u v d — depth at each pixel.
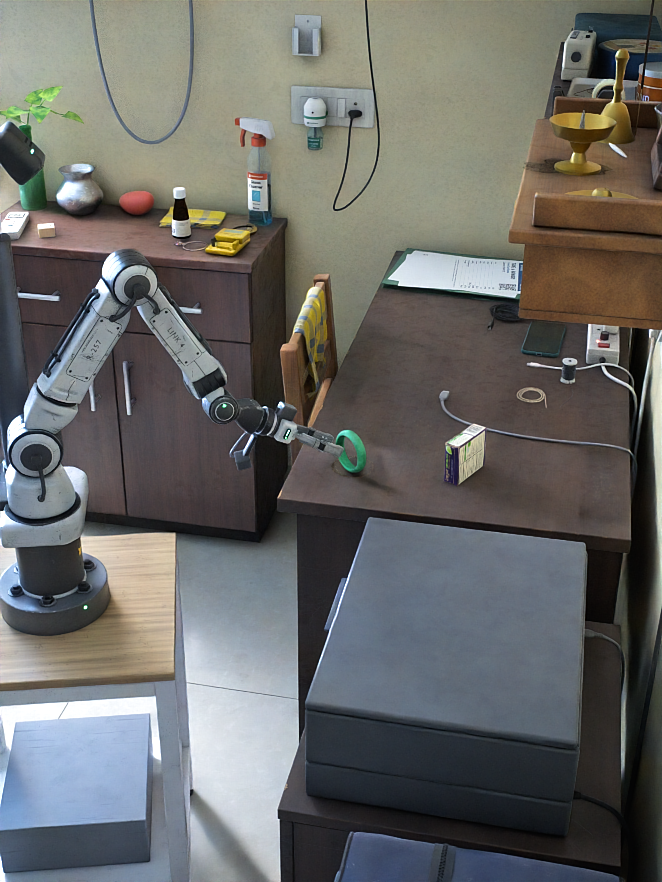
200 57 2.841
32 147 1.641
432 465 1.999
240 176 2.962
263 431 1.871
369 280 3.022
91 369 1.703
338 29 2.742
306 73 2.806
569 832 1.469
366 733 1.440
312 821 1.496
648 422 2.269
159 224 2.929
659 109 1.328
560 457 2.025
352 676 1.479
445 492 1.923
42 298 2.800
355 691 1.455
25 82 2.964
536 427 2.119
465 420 2.141
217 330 2.792
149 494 3.061
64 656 1.780
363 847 1.284
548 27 2.644
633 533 2.338
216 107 2.891
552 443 2.068
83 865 2.003
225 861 2.208
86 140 3.003
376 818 1.487
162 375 2.883
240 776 2.398
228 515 3.040
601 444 2.048
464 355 2.385
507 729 1.398
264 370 2.944
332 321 2.505
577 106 1.396
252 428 1.862
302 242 3.011
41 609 1.806
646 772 1.662
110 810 1.984
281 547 3.117
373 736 1.440
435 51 2.720
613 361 2.330
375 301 2.632
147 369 2.883
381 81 2.778
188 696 2.607
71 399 1.707
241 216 2.987
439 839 1.464
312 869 1.538
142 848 1.998
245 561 3.060
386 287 2.702
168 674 1.750
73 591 1.843
